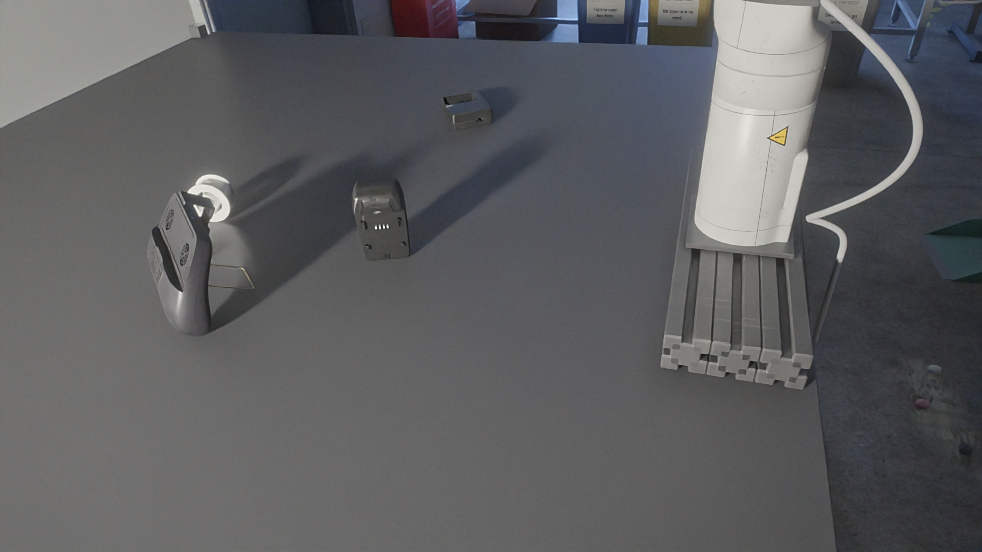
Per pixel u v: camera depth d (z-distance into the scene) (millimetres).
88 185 951
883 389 1721
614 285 690
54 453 549
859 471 1525
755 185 614
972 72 3435
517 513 479
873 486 1491
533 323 648
